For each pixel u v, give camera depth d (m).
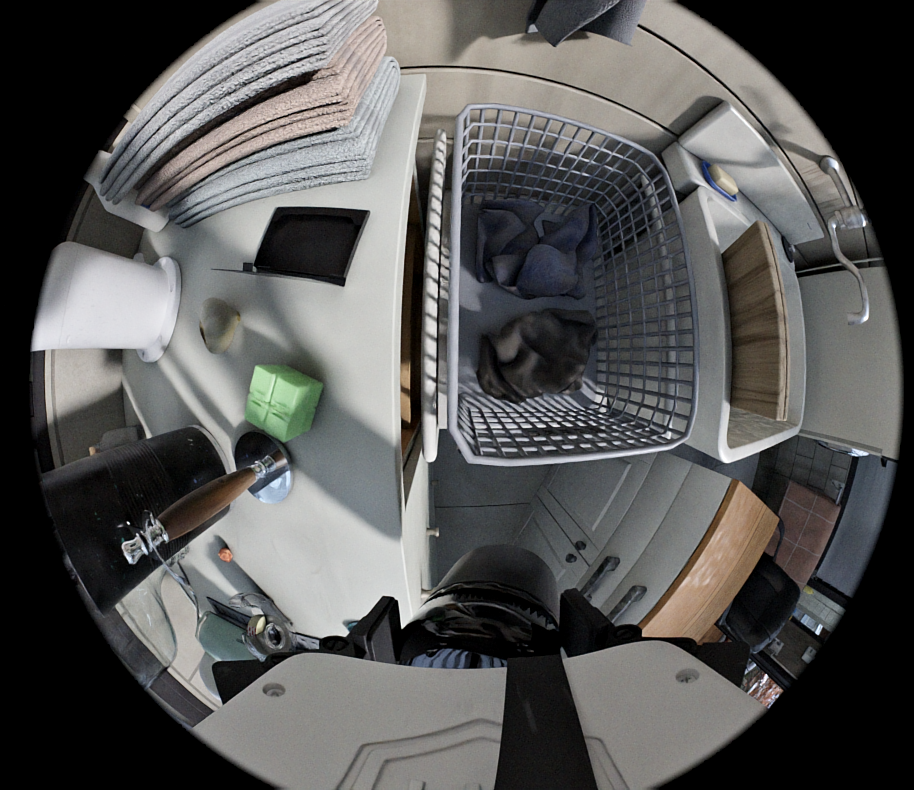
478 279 0.421
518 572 0.122
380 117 0.142
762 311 0.155
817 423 0.268
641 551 0.478
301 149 0.130
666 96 0.127
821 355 0.251
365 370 0.188
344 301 0.182
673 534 0.420
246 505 0.186
